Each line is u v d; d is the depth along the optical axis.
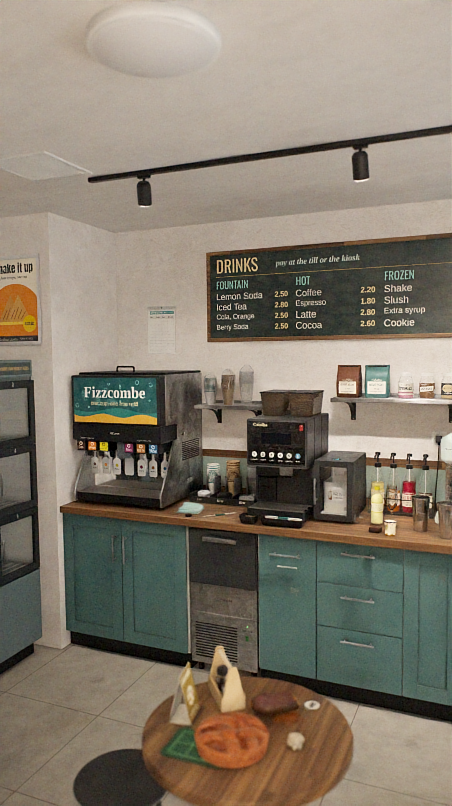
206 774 1.620
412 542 3.056
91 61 1.840
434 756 2.845
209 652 3.593
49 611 3.943
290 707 1.873
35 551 3.789
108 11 1.555
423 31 1.689
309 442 3.428
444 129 2.390
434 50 1.795
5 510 3.547
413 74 1.948
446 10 1.586
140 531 3.690
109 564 3.803
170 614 3.660
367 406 3.791
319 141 2.552
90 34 1.624
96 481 4.129
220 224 4.078
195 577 3.568
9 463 3.849
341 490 3.687
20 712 3.233
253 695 1.994
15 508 3.622
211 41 1.662
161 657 3.750
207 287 4.120
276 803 1.523
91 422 3.856
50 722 3.142
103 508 3.806
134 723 3.126
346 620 3.239
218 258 4.085
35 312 3.812
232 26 1.653
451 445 3.297
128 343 4.413
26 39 1.709
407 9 1.580
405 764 2.792
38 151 2.638
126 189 3.254
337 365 3.845
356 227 3.740
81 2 1.533
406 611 3.116
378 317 3.713
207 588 3.568
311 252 3.842
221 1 1.535
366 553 3.173
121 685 3.488
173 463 3.832
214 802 1.530
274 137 2.499
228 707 1.904
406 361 3.683
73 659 3.794
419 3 1.553
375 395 3.616
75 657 3.819
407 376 3.687
